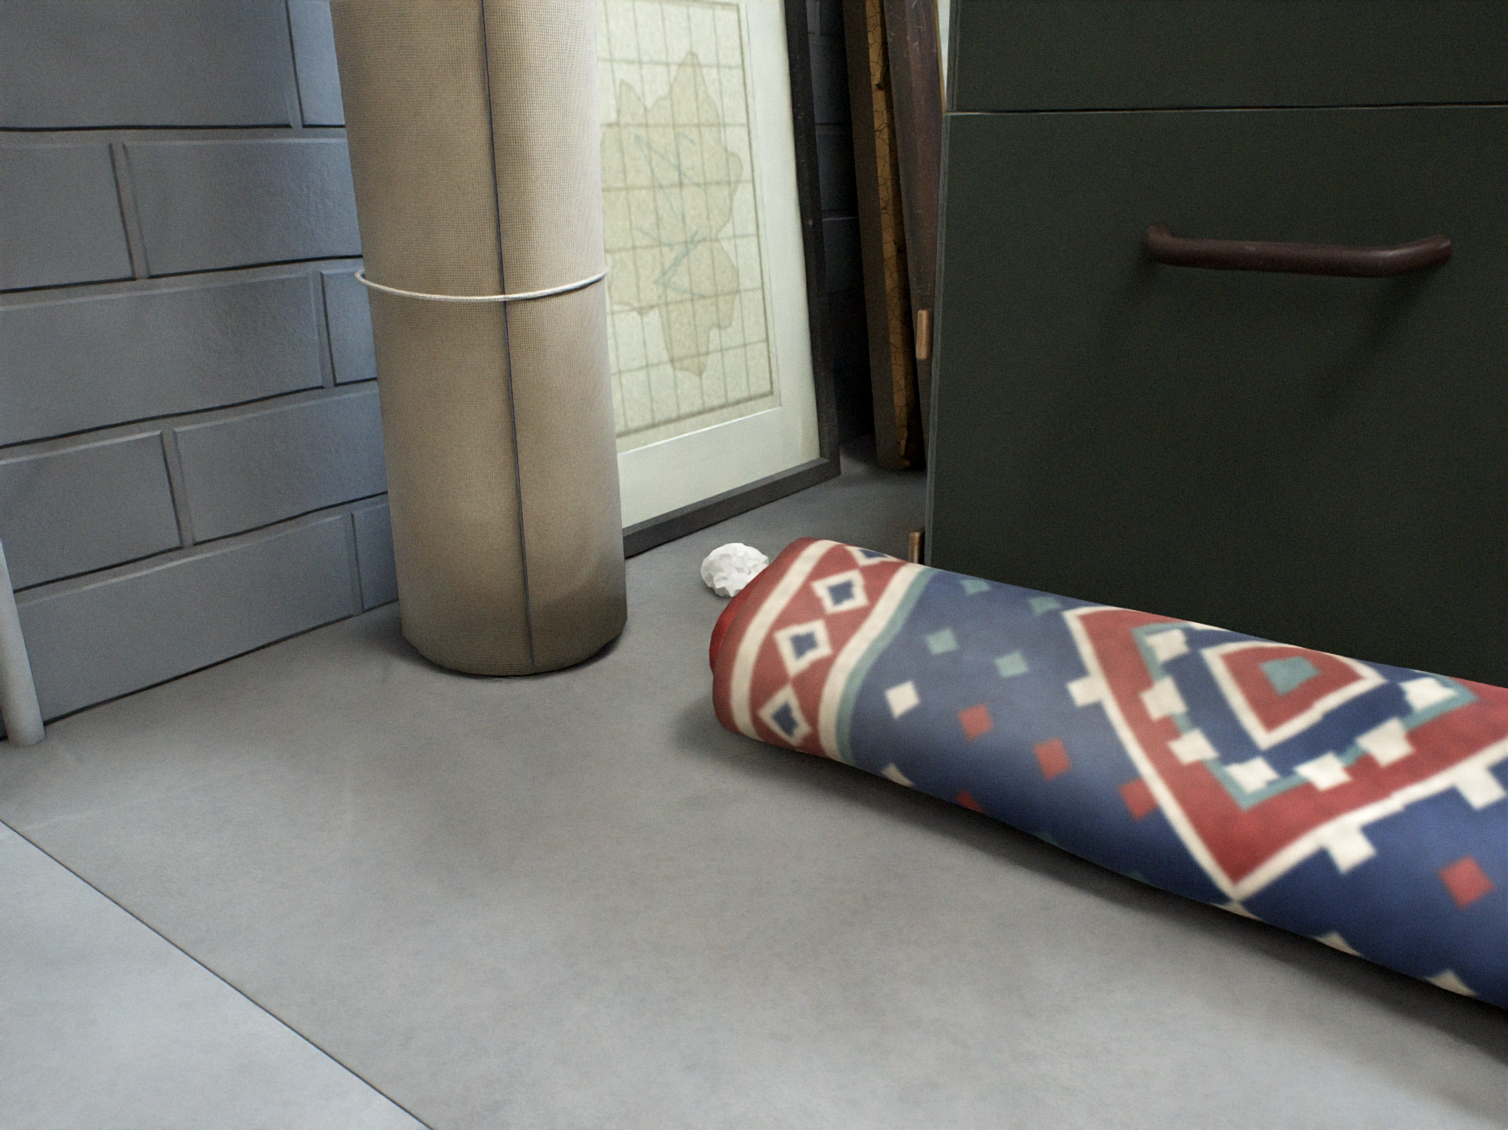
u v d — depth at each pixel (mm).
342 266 854
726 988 519
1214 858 534
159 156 740
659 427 1069
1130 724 588
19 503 717
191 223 764
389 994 517
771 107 1144
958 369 833
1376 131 640
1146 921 560
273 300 818
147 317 754
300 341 840
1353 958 534
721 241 1110
